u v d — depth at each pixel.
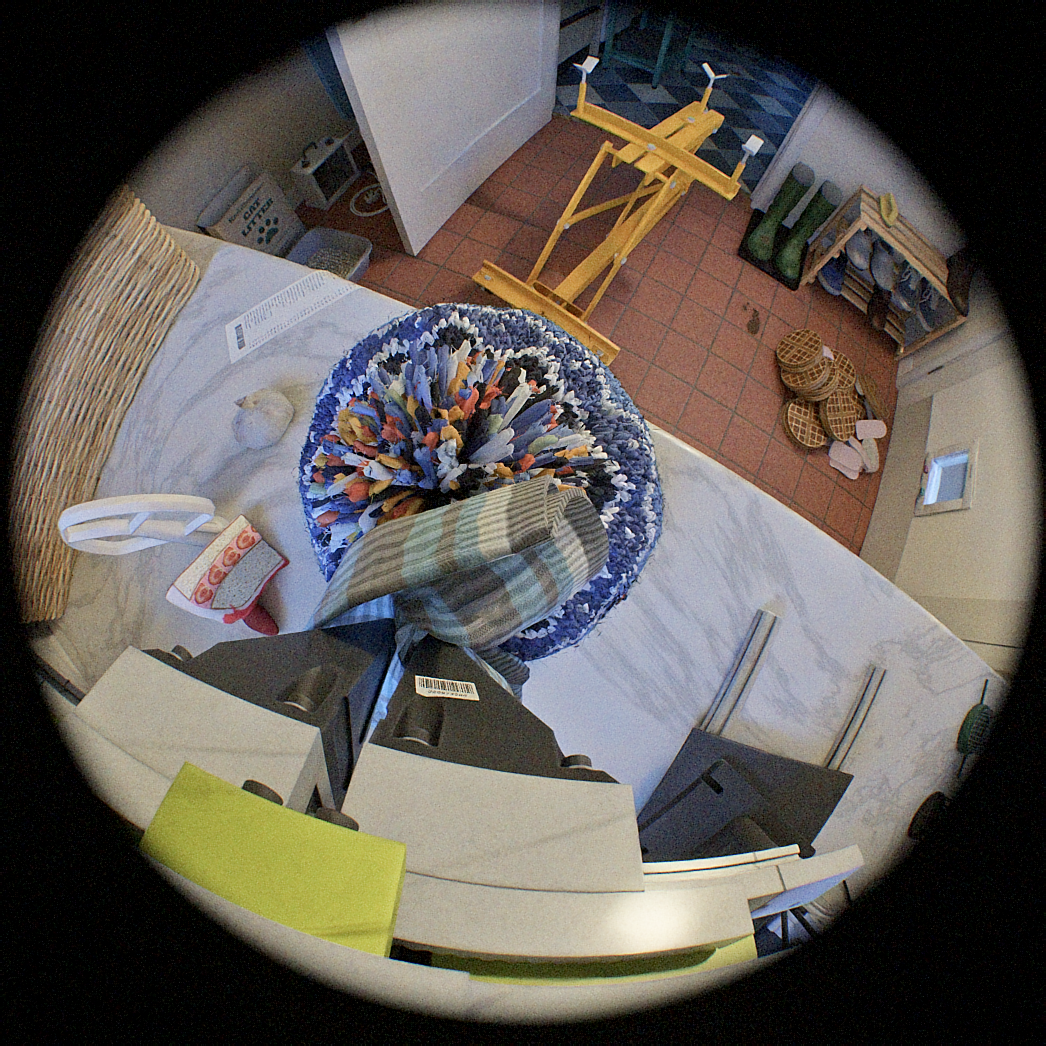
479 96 1.012
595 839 0.052
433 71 0.777
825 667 0.364
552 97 1.319
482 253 1.381
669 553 0.376
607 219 1.399
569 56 1.355
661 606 0.372
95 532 0.221
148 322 0.359
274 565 0.363
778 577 0.374
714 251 1.390
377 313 0.399
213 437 0.387
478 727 0.077
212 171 0.932
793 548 0.376
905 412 1.253
